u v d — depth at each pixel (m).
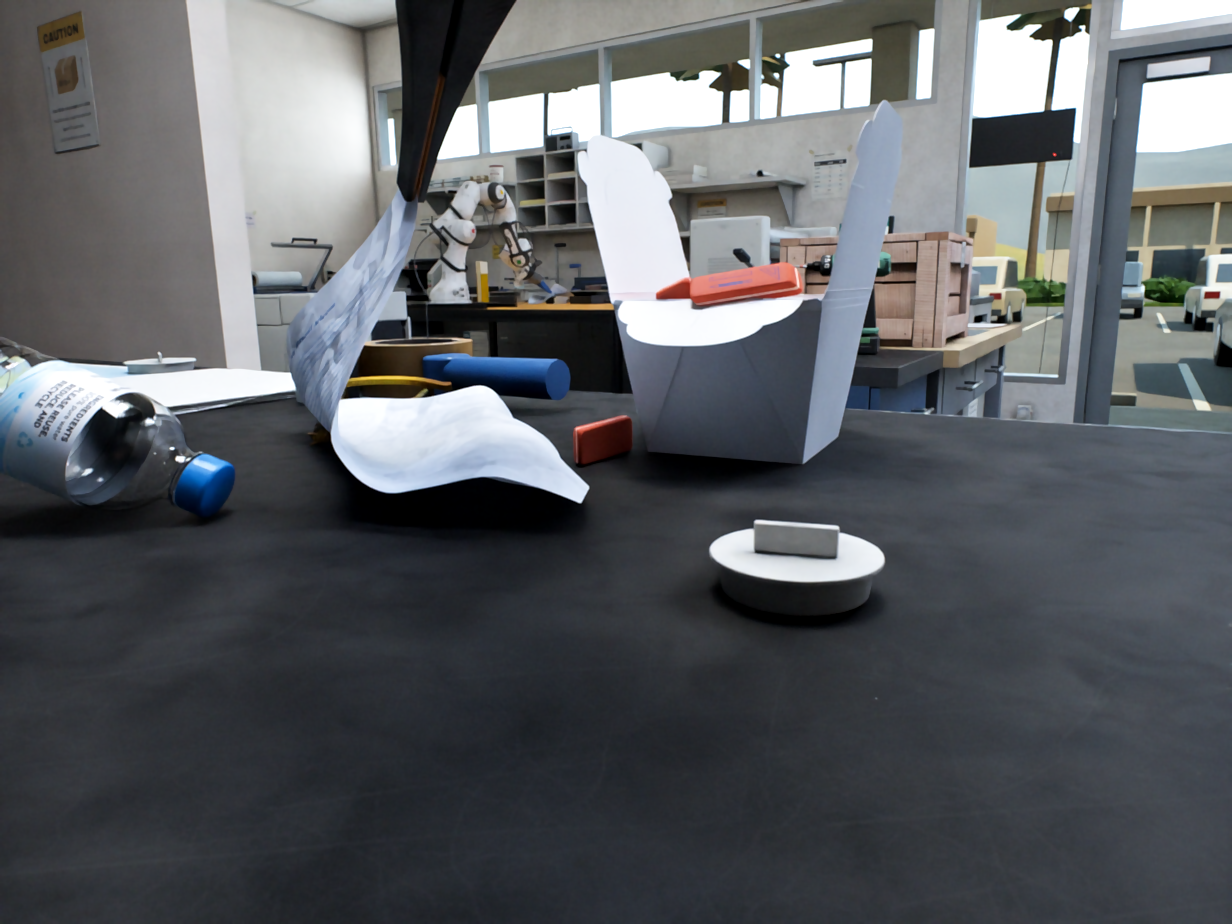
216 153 2.113
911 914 0.132
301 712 0.198
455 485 0.422
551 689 0.207
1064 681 0.207
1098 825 0.153
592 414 0.647
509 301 4.896
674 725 0.189
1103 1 3.970
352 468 0.364
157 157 2.188
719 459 0.475
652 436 0.493
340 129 6.363
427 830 0.154
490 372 0.666
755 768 0.172
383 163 6.635
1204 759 0.173
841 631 0.239
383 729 0.190
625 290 0.494
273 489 0.420
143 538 0.340
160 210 2.224
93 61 2.263
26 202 2.589
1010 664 0.217
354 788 0.167
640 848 0.148
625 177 0.521
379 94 6.537
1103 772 0.169
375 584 0.283
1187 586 0.269
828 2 4.634
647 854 0.147
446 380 0.707
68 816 0.160
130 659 0.228
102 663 0.226
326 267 6.328
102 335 2.493
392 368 0.728
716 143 5.115
